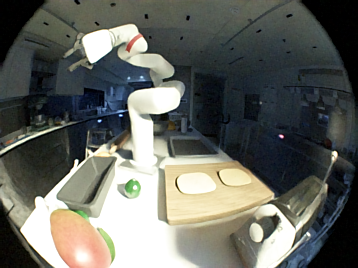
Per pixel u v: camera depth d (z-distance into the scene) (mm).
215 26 886
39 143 702
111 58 1811
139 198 302
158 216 244
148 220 228
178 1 534
